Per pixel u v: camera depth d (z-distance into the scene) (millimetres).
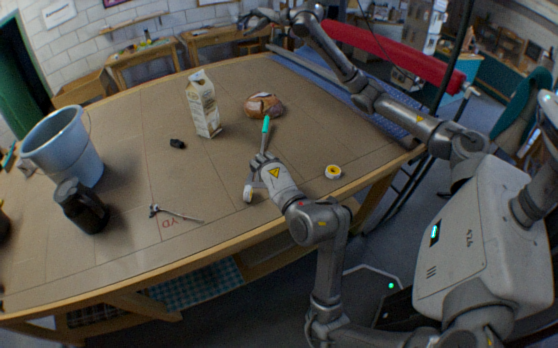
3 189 700
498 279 171
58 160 531
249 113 924
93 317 851
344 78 638
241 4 2552
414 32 1908
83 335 796
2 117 1711
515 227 200
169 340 1019
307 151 780
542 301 113
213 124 828
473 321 169
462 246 279
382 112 631
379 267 1297
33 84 3303
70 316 824
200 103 728
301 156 763
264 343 1028
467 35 2356
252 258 1139
